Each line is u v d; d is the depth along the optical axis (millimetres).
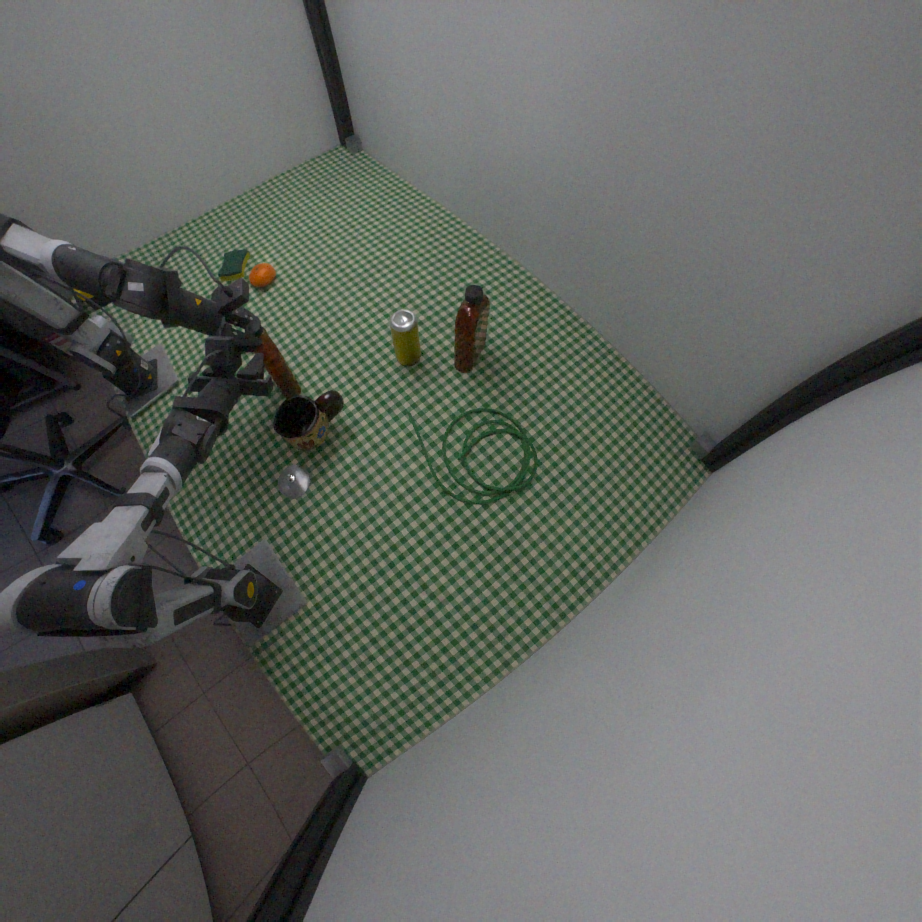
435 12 705
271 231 1070
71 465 1500
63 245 507
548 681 526
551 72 595
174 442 491
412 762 589
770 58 433
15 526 1541
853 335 497
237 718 1338
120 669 1226
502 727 477
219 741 1311
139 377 850
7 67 818
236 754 1299
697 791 177
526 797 277
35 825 960
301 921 376
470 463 859
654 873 163
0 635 1416
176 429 510
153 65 877
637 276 747
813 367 556
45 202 921
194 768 1283
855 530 254
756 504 452
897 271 445
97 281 512
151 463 456
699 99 480
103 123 888
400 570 794
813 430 486
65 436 1672
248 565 772
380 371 920
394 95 915
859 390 486
